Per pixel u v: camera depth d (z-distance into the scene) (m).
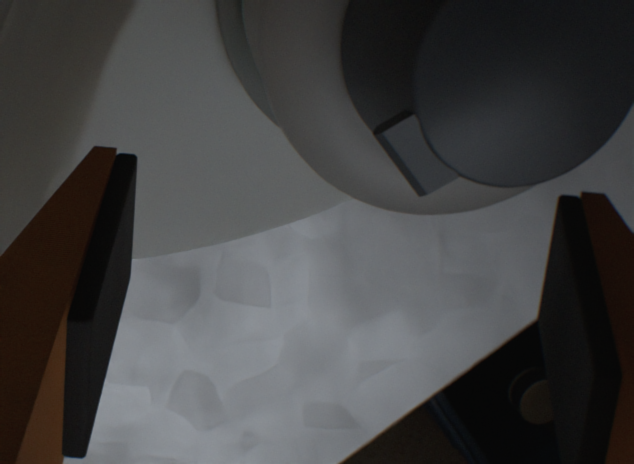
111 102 0.238
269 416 0.352
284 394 0.350
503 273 0.350
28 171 0.246
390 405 0.357
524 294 0.353
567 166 0.211
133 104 0.239
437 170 0.208
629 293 0.149
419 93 0.203
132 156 0.171
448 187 0.226
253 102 0.243
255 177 0.247
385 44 0.206
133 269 0.332
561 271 0.162
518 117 0.205
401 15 0.204
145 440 0.348
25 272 0.147
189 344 0.341
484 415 1.218
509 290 0.352
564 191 0.345
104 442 0.346
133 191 0.171
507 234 0.347
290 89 0.218
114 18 0.236
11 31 0.256
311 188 0.250
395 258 0.343
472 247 0.346
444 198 0.227
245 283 0.339
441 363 0.355
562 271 0.161
